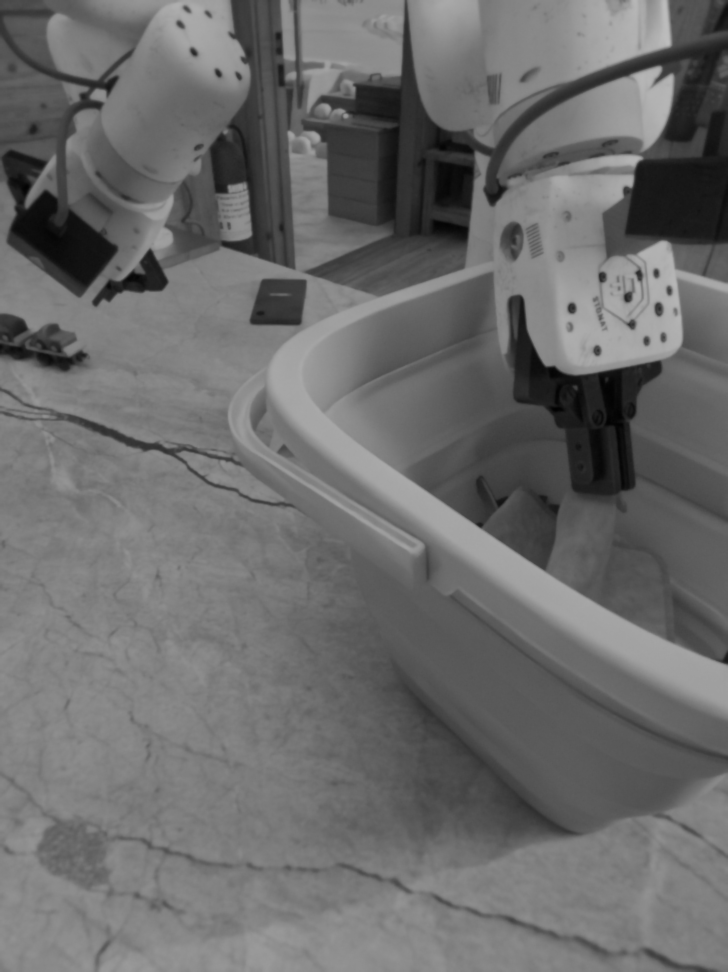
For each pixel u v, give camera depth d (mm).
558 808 319
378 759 374
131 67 437
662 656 167
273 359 295
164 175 491
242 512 545
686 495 416
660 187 262
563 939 305
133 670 419
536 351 329
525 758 295
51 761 369
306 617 456
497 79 323
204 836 338
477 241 611
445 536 202
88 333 813
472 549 198
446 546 201
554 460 475
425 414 394
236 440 282
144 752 375
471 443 431
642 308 334
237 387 711
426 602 278
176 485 572
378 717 395
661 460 421
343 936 304
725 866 331
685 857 334
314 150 5471
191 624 449
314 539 520
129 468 591
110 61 852
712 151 257
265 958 297
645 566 414
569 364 313
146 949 299
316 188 4467
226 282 957
